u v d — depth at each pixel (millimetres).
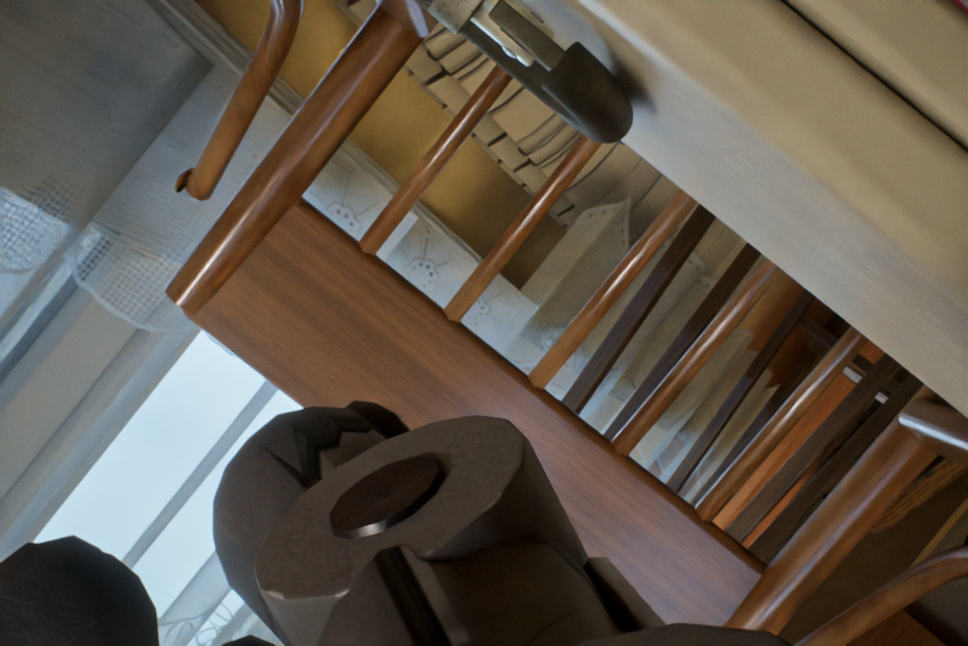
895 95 163
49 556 102
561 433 712
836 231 269
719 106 165
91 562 103
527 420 712
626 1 161
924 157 161
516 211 1624
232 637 2186
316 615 77
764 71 161
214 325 709
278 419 107
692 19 160
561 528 83
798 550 706
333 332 709
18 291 815
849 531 700
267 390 1102
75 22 720
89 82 758
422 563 75
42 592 99
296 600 78
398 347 709
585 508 714
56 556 102
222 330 709
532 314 1385
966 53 161
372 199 1073
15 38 694
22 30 694
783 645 52
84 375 1394
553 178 697
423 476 83
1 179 753
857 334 697
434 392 711
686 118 275
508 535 78
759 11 161
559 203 1531
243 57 856
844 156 161
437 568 75
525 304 1364
